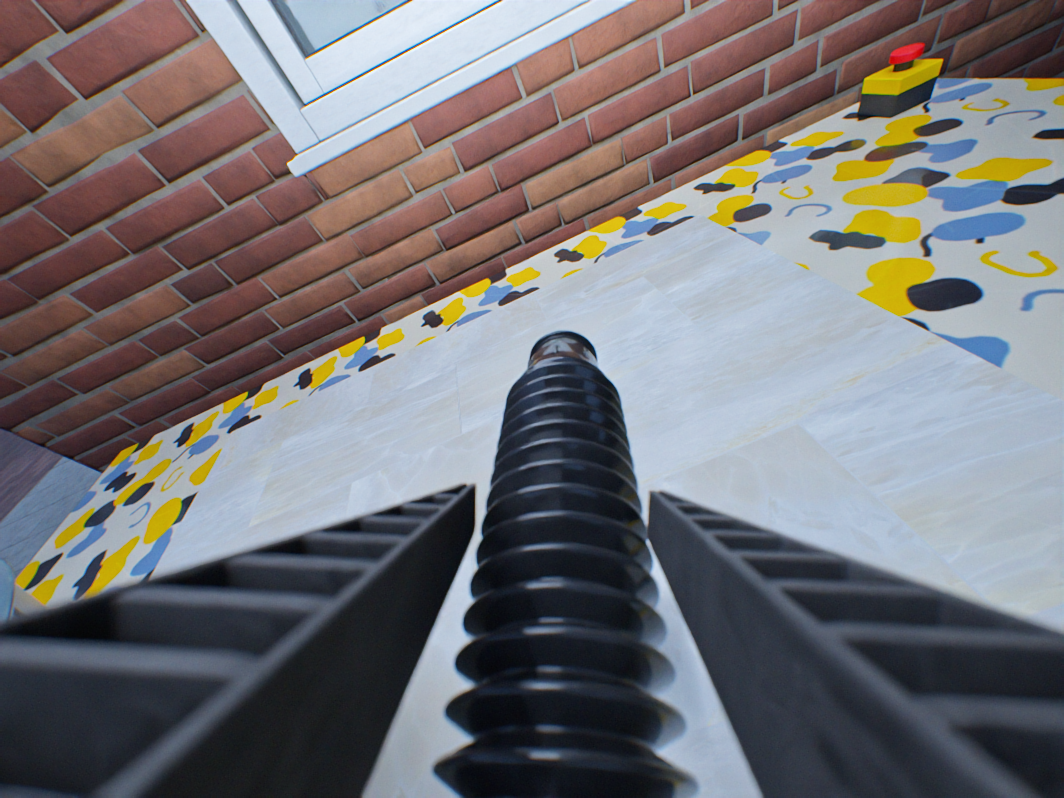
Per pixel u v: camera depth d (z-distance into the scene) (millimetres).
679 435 356
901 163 521
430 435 487
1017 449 256
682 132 789
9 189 617
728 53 716
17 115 567
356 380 660
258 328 857
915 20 751
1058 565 213
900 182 494
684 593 66
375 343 736
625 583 80
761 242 513
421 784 249
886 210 467
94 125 592
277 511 494
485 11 606
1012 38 815
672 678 73
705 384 385
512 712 60
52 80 553
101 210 661
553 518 83
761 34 708
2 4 500
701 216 616
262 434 649
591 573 78
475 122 702
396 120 669
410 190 750
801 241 485
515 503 93
